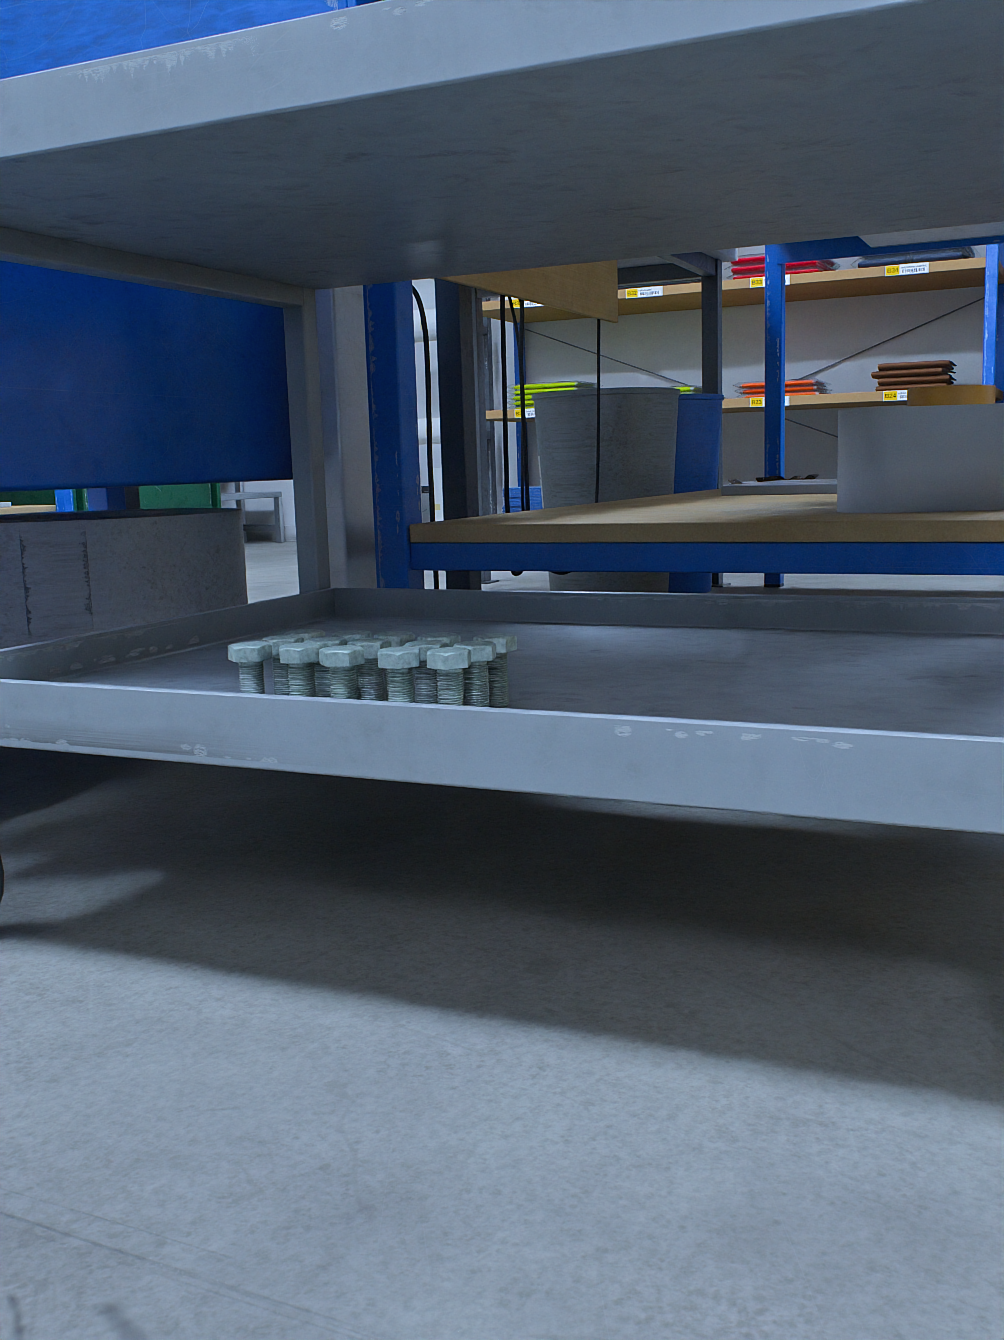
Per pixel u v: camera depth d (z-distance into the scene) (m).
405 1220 0.530
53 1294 0.489
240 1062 0.675
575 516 1.426
